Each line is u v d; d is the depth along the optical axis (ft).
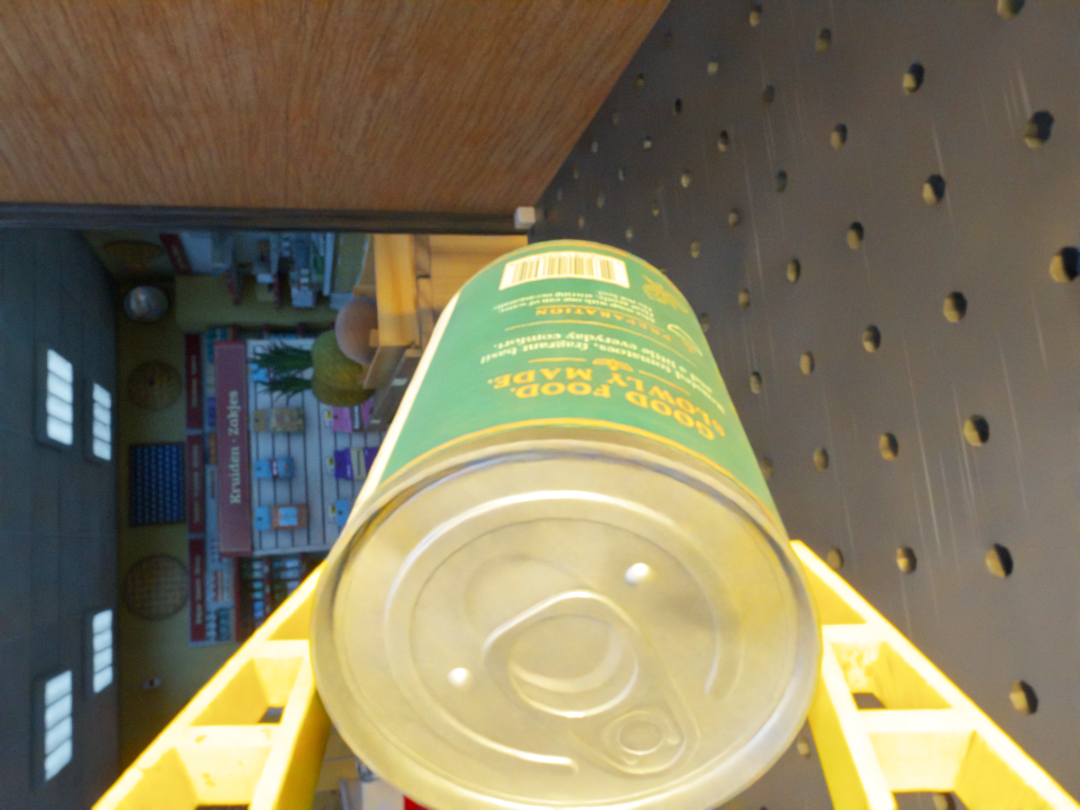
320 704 0.370
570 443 0.307
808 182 1.366
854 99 1.246
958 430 1.073
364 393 6.438
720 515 0.331
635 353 0.406
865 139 1.226
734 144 1.589
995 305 1.009
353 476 10.067
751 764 0.377
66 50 1.815
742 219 1.571
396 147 2.398
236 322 24.859
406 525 0.340
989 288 1.017
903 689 0.361
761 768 0.370
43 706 16.168
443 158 2.493
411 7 1.775
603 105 2.242
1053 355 0.933
